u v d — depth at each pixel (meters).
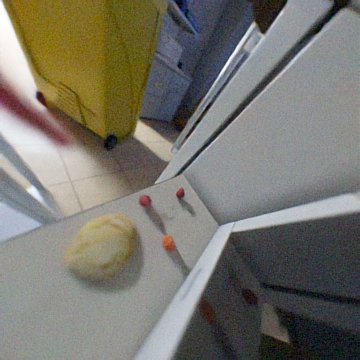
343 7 0.139
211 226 0.277
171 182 0.289
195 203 0.293
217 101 0.234
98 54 0.678
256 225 0.184
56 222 0.142
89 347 0.107
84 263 0.126
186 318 0.113
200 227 0.257
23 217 0.532
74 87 0.885
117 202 0.193
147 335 0.129
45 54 0.789
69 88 0.905
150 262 0.170
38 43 0.756
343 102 0.137
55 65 0.818
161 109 2.090
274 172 0.202
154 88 1.681
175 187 0.287
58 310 0.109
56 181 0.873
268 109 0.184
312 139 0.162
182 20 1.469
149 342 0.113
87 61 0.725
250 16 1.643
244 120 0.211
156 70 1.492
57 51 0.748
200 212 0.284
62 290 0.116
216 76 2.245
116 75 0.796
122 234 0.158
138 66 0.899
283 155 0.187
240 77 0.197
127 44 0.706
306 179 0.177
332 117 0.145
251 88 0.192
